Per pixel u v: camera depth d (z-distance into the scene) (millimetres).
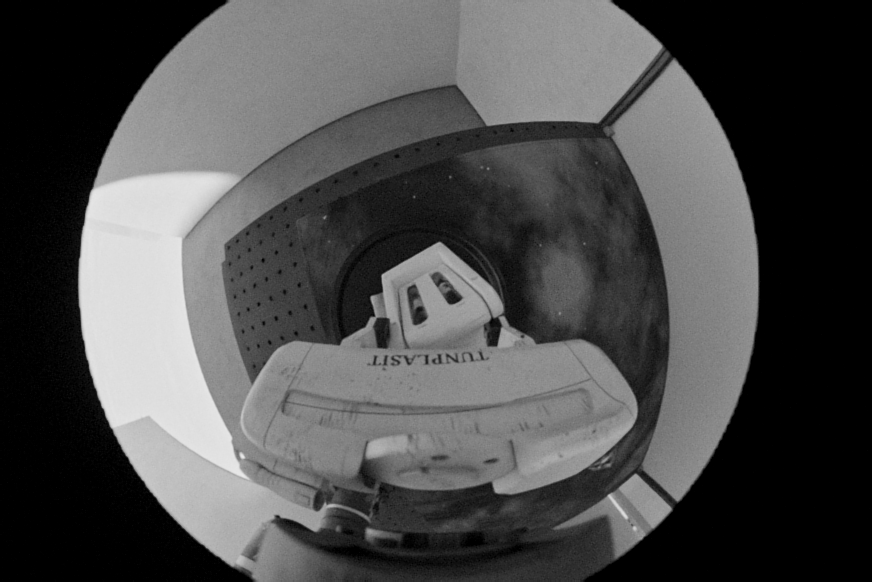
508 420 69
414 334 141
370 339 145
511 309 400
